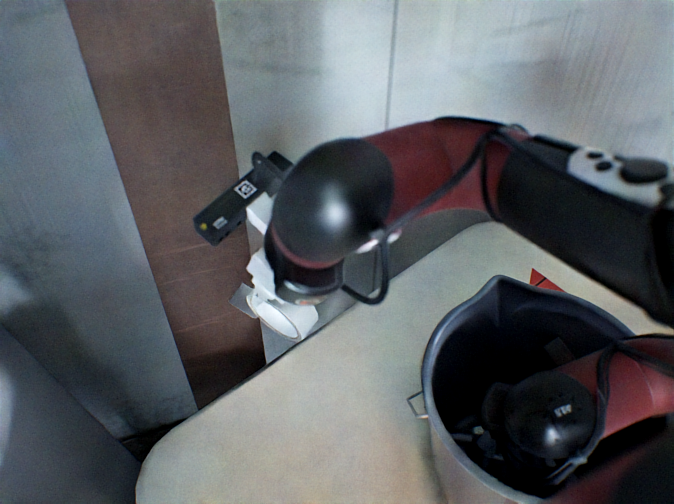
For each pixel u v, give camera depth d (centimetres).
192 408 179.5
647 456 24.1
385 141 52.9
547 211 45.6
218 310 103.9
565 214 44.1
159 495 92.8
